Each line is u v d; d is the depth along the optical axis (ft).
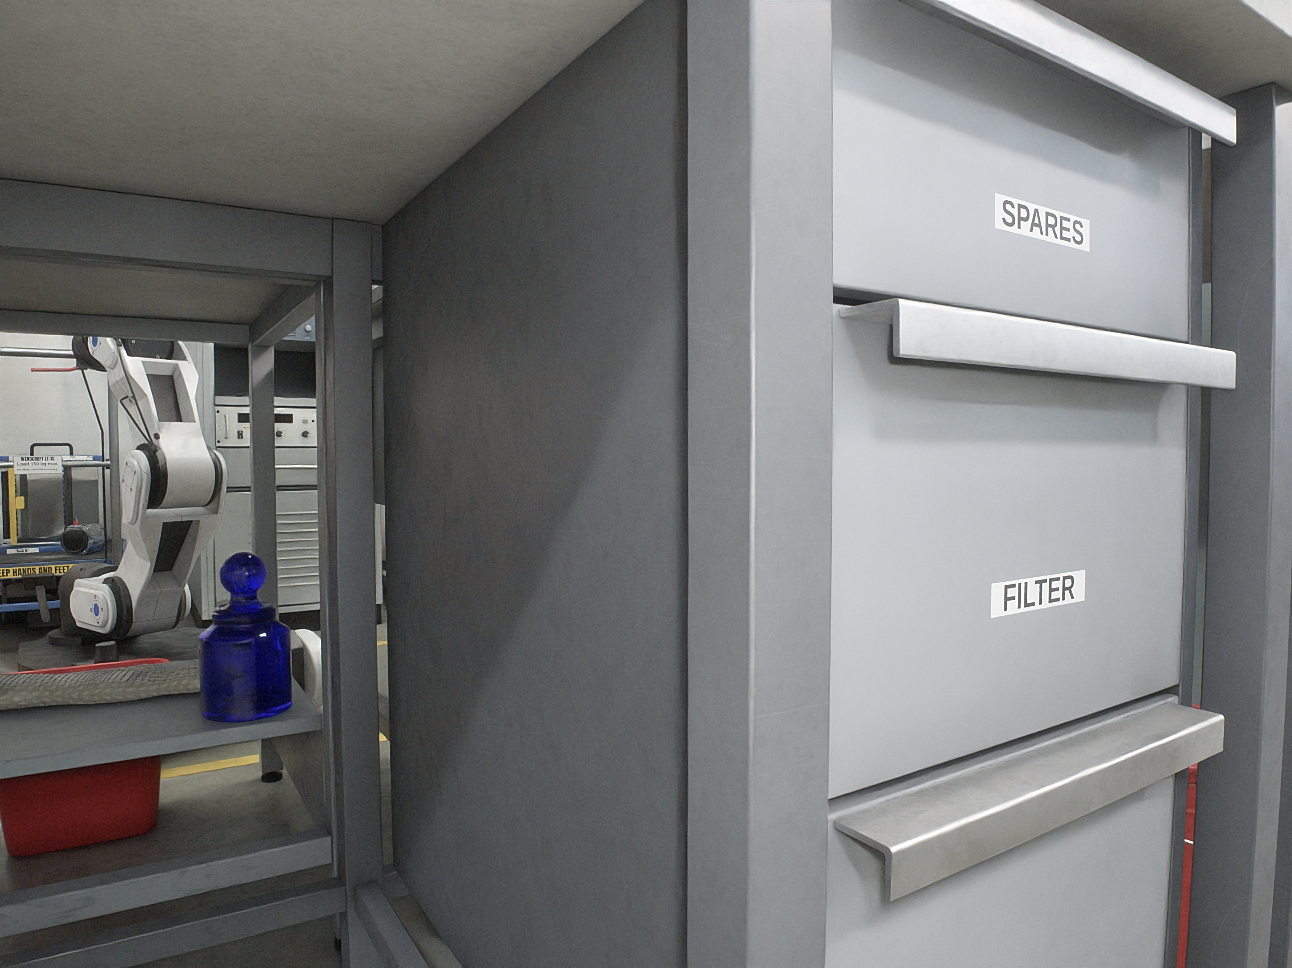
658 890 1.445
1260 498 1.742
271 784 5.118
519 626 1.922
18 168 2.207
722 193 0.985
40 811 4.106
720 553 1.006
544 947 1.856
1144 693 1.715
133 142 2.048
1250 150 1.734
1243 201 1.750
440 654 2.407
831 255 1.008
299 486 9.615
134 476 5.579
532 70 1.699
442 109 1.891
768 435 0.964
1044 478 1.488
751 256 0.946
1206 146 2.097
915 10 1.269
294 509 9.386
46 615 8.049
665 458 1.395
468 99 1.839
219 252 2.585
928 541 1.321
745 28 0.941
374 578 2.866
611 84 1.516
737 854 0.990
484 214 2.047
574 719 1.699
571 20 1.498
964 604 1.376
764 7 0.941
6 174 2.251
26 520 9.703
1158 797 1.769
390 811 4.749
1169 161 1.705
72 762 2.942
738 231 0.962
